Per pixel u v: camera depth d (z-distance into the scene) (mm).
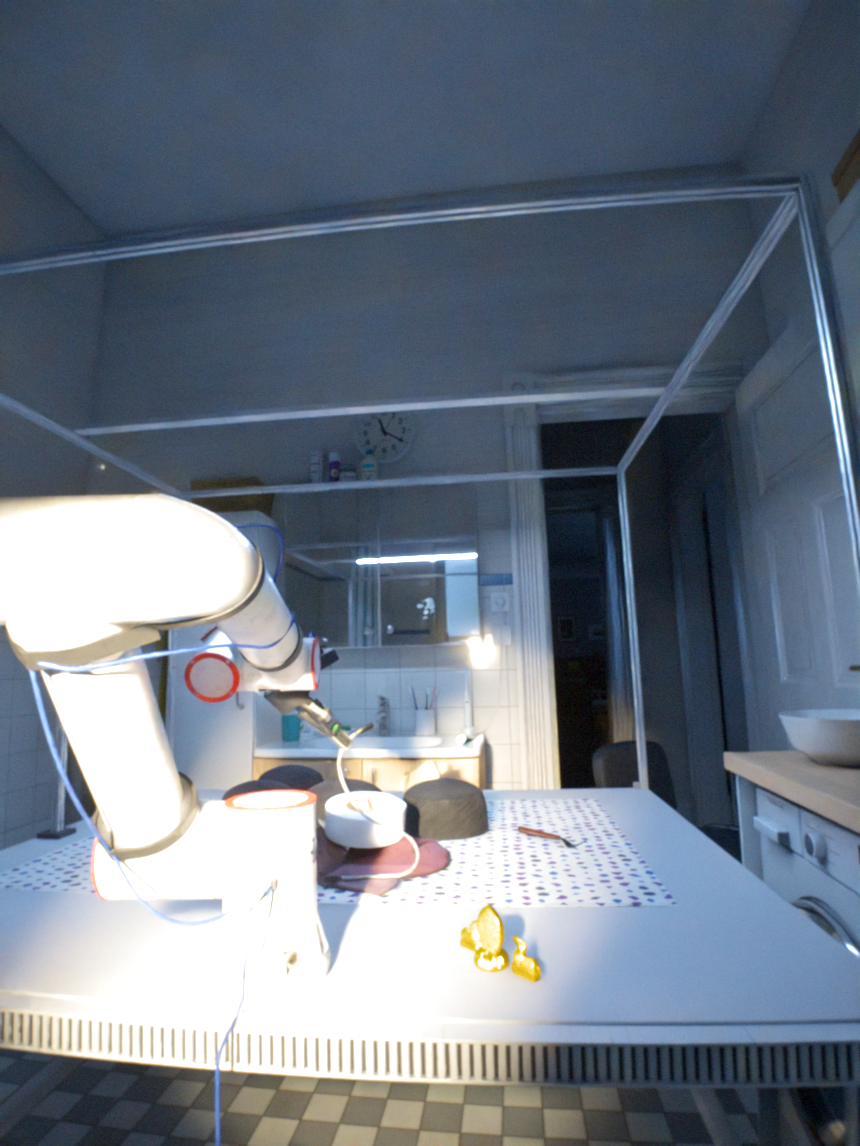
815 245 708
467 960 743
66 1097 1456
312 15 1988
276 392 2770
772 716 2226
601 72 2222
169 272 2961
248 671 855
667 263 2616
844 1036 552
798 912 837
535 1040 578
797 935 766
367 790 1359
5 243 2366
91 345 2900
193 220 2949
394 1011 632
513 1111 1411
